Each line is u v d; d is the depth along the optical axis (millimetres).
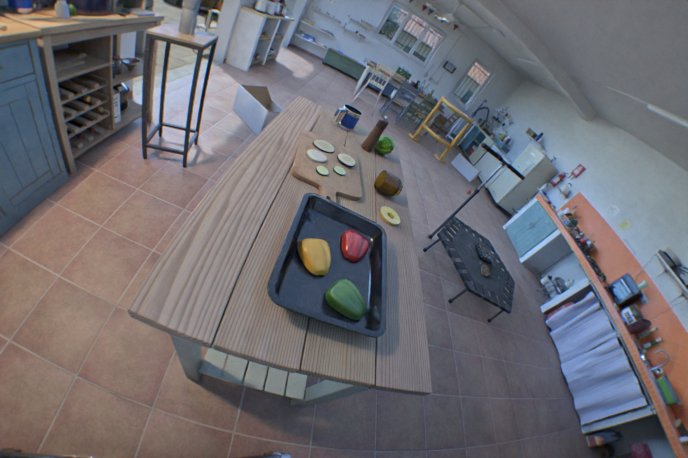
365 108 4754
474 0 2819
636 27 1177
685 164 1942
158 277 369
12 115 570
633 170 2792
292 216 626
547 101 4954
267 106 2728
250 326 408
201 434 792
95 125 1252
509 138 5684
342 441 1044
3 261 649
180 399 836
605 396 1845
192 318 363
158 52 2502
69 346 687
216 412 879
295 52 5595
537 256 3653
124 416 674
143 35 2107
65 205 973
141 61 2183
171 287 373
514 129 5875
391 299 615
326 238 634
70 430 529
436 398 1448
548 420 1777
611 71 2049
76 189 1058
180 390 858
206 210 505
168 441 709
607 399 1809
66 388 599
